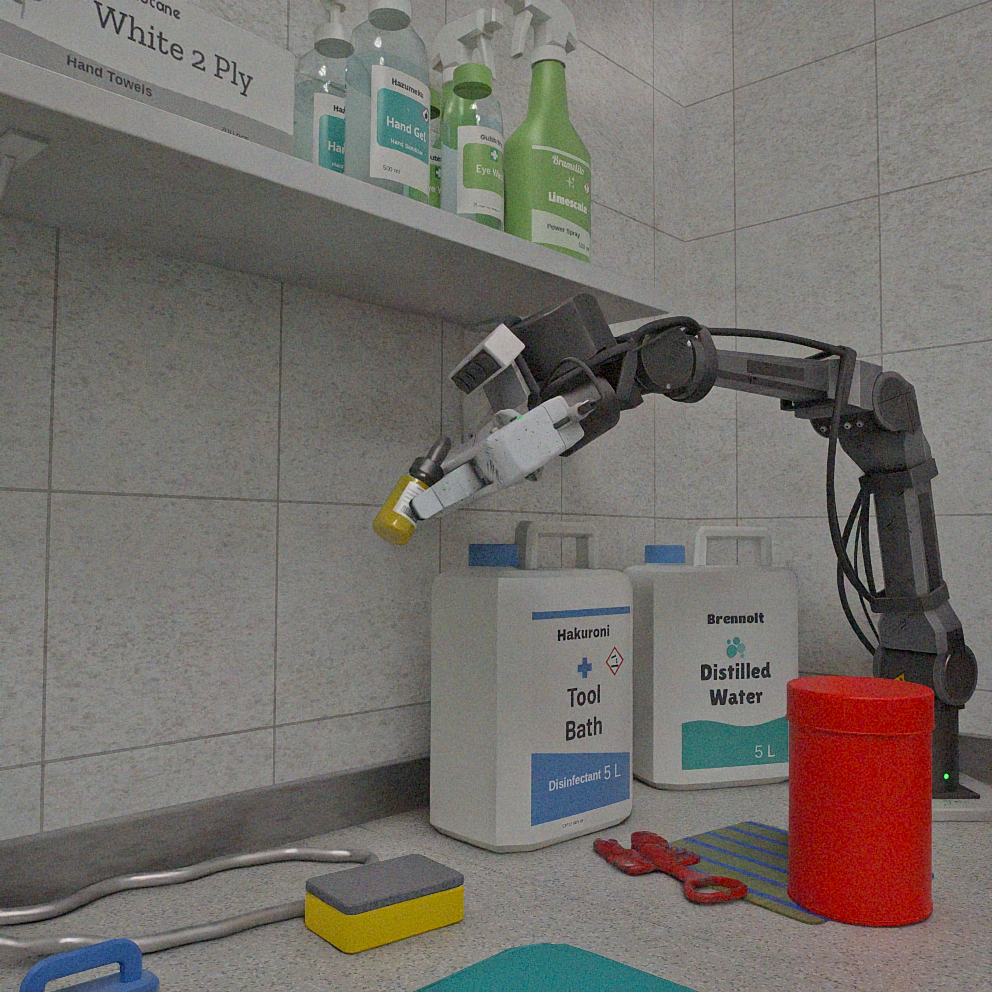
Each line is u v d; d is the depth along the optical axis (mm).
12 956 589
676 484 1325
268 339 842
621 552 1225
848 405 886
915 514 941
